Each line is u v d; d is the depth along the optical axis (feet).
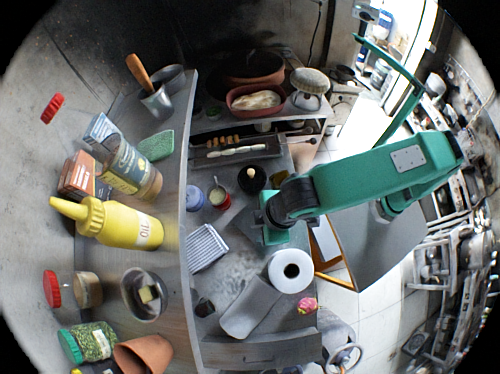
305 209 0.720
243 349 1.495
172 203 0.901
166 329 0.665
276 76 2.546
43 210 0.539
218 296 2.013
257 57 2.622
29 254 0.338
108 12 0.617
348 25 2.200
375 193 0.596
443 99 2.611
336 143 5.581
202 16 2.389
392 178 0.565
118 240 0.529
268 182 2.468
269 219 0.979
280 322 1.804
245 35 3.088
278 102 2.459
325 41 3.033
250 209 2.298
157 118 1.112
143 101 0.905
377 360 2.638
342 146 5.516
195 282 2.104
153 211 0.900
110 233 0.495
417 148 0.509
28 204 0.400
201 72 3.222
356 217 2.031
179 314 0.694
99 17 0.543
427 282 3.247
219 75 3.065
